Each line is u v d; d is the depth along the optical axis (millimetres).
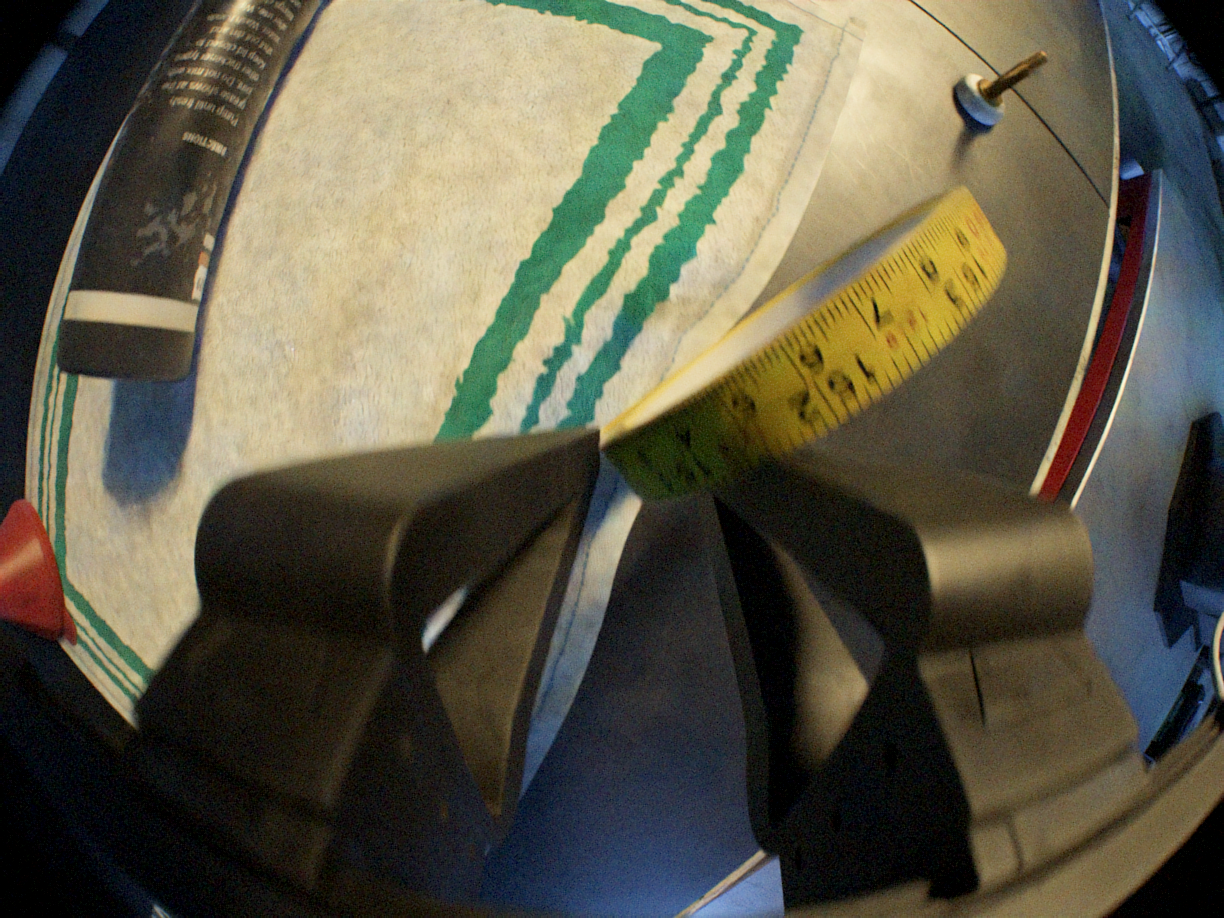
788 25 127
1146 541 208
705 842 165
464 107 128
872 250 107
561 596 81
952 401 148
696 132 132
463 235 131
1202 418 198
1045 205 141
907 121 136
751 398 60
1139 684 227
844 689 59
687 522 149
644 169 132
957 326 52
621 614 151
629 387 140
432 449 56
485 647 65
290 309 133
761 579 74
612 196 132
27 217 112
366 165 129
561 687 150
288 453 138
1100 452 197
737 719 158
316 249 132
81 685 149
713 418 63
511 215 133
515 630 67
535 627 68
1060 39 126
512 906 168
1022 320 146
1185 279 188
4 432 129
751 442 62
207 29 70
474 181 129
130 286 86
